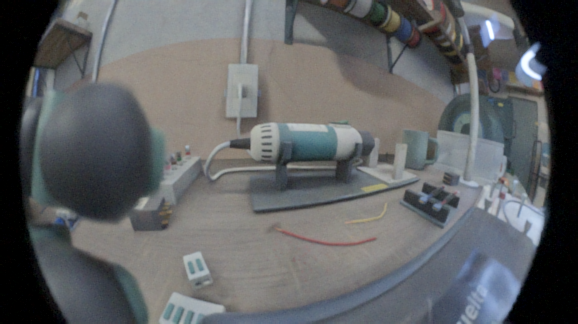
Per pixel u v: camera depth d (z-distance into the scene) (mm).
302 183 220
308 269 90
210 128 359
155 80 294
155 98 304
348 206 171
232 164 326
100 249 53
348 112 440
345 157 206
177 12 263
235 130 376
